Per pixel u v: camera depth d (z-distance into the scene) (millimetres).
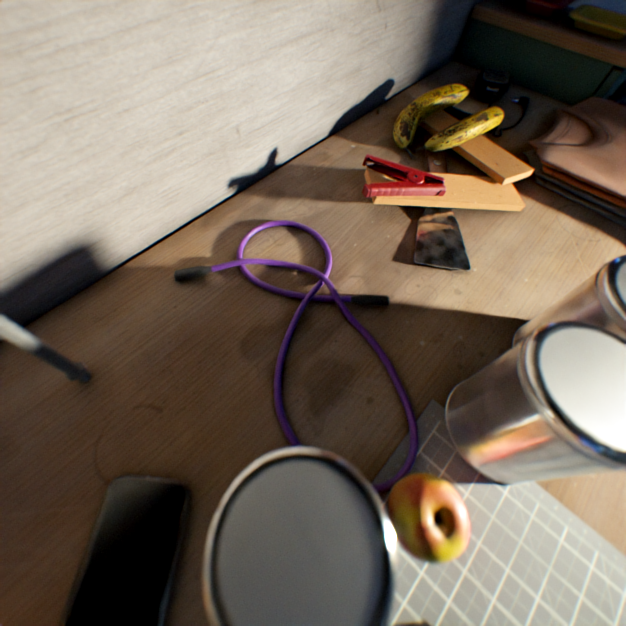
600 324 272
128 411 331
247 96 417
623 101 2267
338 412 336
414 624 248
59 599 255
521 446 242
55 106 281
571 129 582
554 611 257
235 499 181
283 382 351
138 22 288
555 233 479
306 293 412
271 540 171
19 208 308
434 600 258
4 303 353
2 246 317
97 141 322
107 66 291
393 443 322
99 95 300
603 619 255
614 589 265
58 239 353
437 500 248
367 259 444
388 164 465
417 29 600
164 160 387
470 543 278
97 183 347
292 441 313
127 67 303
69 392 339
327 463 191
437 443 320
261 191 510
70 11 252
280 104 466
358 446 319
